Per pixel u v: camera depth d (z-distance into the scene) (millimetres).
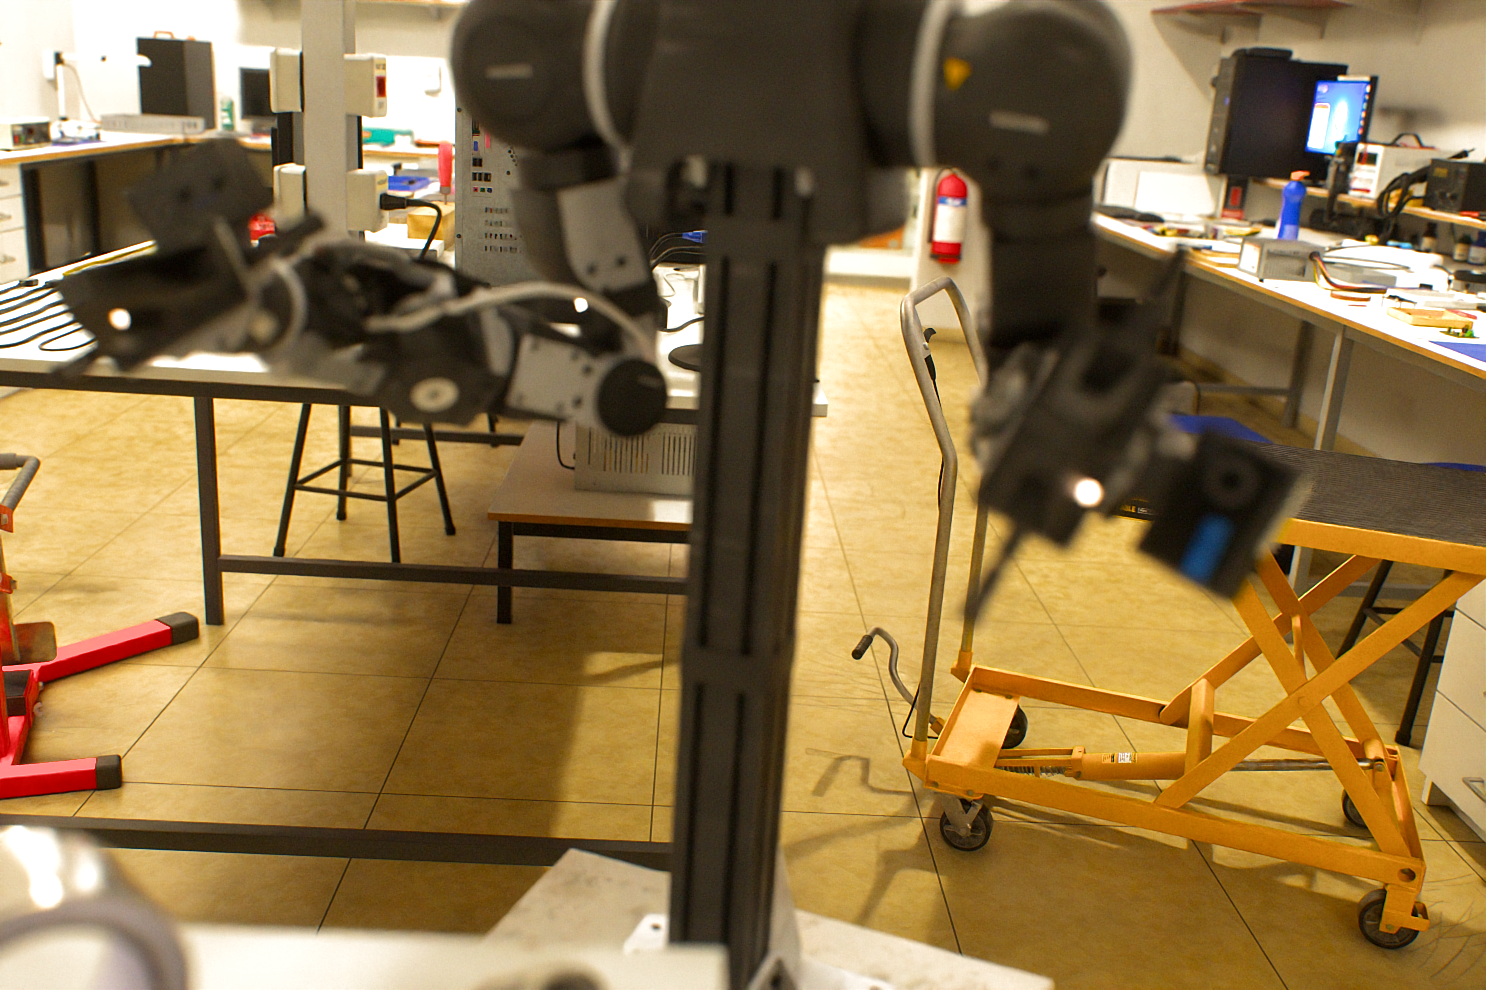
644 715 2588
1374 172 4160
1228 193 4991
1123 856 2213
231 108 5958
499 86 826
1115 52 716
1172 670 2954
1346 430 4904
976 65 718
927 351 2072
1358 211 4863
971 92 725
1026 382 698
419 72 6225
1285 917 2075
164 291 653
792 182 797
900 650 2965
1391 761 2302
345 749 2389
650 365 919
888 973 1120
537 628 2954
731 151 775
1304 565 3093
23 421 4258
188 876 1997
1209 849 2251
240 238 765
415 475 3973
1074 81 703
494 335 875
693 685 908
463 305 844
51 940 609
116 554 3217
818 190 762
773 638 888
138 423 4320
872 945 1156
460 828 2168
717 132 775
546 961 617
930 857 2174
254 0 6119
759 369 834
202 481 2769
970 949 1947
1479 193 3702
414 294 884
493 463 4143
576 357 887
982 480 555
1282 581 2293
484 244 2196
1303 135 4841
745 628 892
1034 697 2514
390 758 2369
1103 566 3585
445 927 1919
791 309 817
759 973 982
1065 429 482
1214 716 2422
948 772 2174
